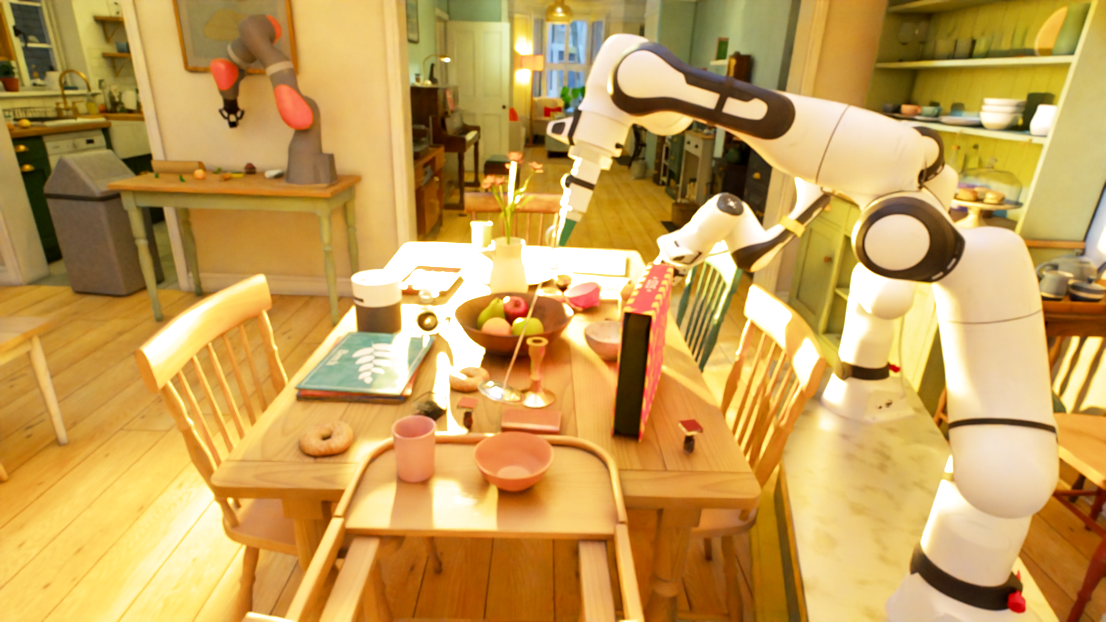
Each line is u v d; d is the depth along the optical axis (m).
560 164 10.124
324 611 0.725
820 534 1.122
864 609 0.964
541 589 1.727
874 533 1.130
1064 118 2.071
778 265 3.838
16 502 1.978
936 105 3.082
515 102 12.151
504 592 1.712
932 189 1.309
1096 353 2.195
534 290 1.878
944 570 0.859
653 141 8.961
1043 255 2.250
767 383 1.761
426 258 2.150
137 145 5.038
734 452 1.094
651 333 1.027
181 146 3.534
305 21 3.292
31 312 3.442
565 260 2.198
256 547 1.264
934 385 2.455
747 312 1.556
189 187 3.059
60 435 2.263
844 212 3.107
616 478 0.940
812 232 3.486
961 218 2.559
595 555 0.827
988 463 0.726
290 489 0.956
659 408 1.231
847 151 0.773
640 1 11.424
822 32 3.327
